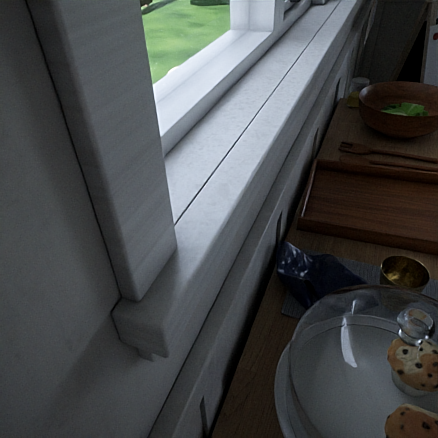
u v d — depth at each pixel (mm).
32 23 172
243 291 641
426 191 1047
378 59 2679
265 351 699
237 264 579
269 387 647
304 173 1161
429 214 971
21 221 187
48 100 188
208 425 595
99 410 294
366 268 841
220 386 620
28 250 195
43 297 212
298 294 745
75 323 243
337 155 1236
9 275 187
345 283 778
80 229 229
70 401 256
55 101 192
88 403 278
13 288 191
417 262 735
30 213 191
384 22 2542
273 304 781
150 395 382
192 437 557
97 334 270
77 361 254
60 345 234
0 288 184
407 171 1076
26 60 172
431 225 938
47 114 189
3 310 188
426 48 1905
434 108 1351
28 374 214
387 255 876
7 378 200
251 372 669
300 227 949
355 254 883
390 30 2555
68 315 235
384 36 2587
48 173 197
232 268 573
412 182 1084
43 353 221
